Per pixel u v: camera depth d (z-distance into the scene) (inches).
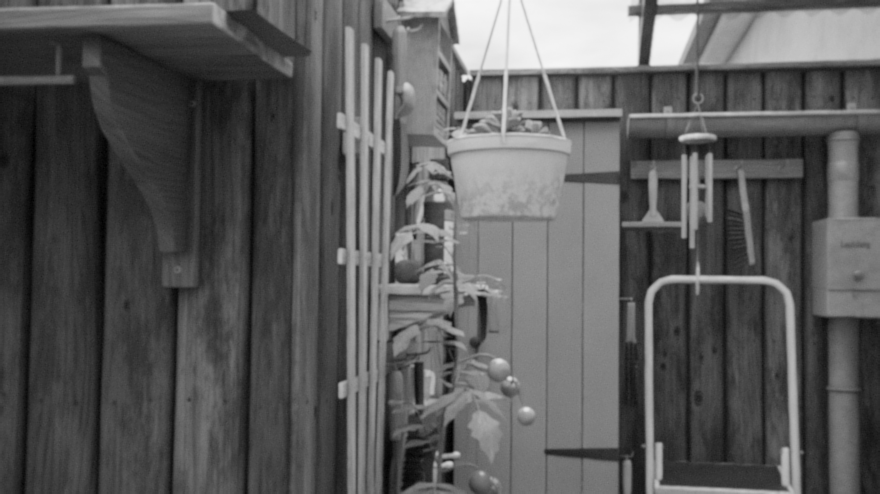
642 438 115.75
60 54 45.77
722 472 111.01
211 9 42.08
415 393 78.55
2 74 53.43
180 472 54.08
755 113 109.97
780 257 113.92
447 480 108.50
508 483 103.86
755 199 114.71
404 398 72.64
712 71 116.52
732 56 338.61
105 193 56.05
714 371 114.66
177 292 55.14
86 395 55.18
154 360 54.54
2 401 55.82
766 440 113.77
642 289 116.38
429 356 103.36
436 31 76.47
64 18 43.13
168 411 54.61
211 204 54.24
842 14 192.30
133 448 54.42
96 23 42.88
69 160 55.69
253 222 54.59
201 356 54.01
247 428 54.20
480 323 69.04
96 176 55.68
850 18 186.41
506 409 104.18
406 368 72.70
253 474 53.46
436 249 68.85
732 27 304.09
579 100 118.60
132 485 54.34
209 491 53.62
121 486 54.46
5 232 56.19
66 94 55.84
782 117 109.89
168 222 51.38
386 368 71.19
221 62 49.60
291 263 53.48
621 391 116.25
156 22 42.45
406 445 59.82
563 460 103.04
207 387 53.86
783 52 249.87
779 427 113.27
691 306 115.55
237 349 53.90
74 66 51.09
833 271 105.41
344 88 62.46
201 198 54.39
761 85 115.32
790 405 108.23
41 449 55.32
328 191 58.30
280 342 53.34
